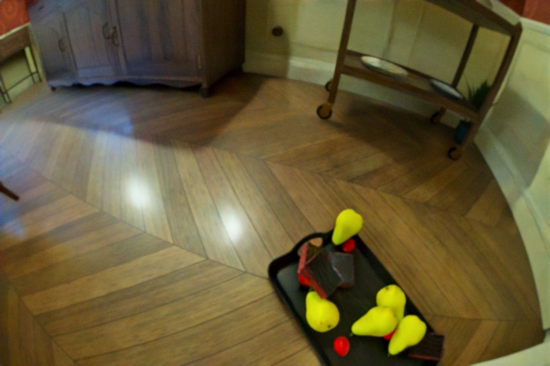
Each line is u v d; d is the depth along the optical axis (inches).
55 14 32.15
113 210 24.27
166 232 23.11
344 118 43.19
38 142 33.88
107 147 32.74
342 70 33.59
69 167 28.91
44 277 16.56
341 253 21.60
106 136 34.99
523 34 21.83
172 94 46.97
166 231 23.20
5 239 17.85
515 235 25.12
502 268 21.05
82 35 37.63
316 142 36.33
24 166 28.38
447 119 48.83
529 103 24.93
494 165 36.81
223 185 28.44
